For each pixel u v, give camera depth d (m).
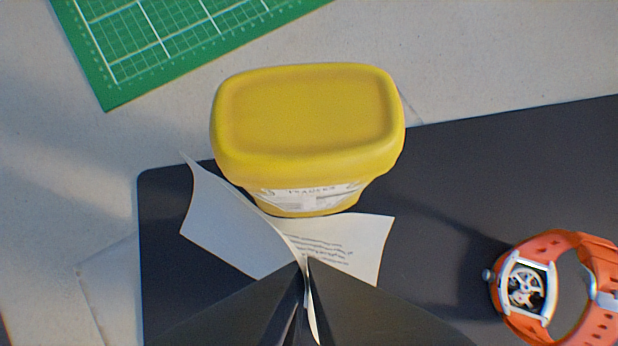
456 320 0.224
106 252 0.234
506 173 0.251
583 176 0.252
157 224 0.237
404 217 0.241
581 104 0.268
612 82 0.277
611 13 0.295
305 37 0.283
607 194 0.248
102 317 0.223
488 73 0.277
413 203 0.244
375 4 0.293
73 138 0.256
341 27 0.286
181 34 0.278
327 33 0.285
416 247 0.236
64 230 0.238
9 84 0.267
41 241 0.236
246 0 0.288
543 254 0.219
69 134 0.257
